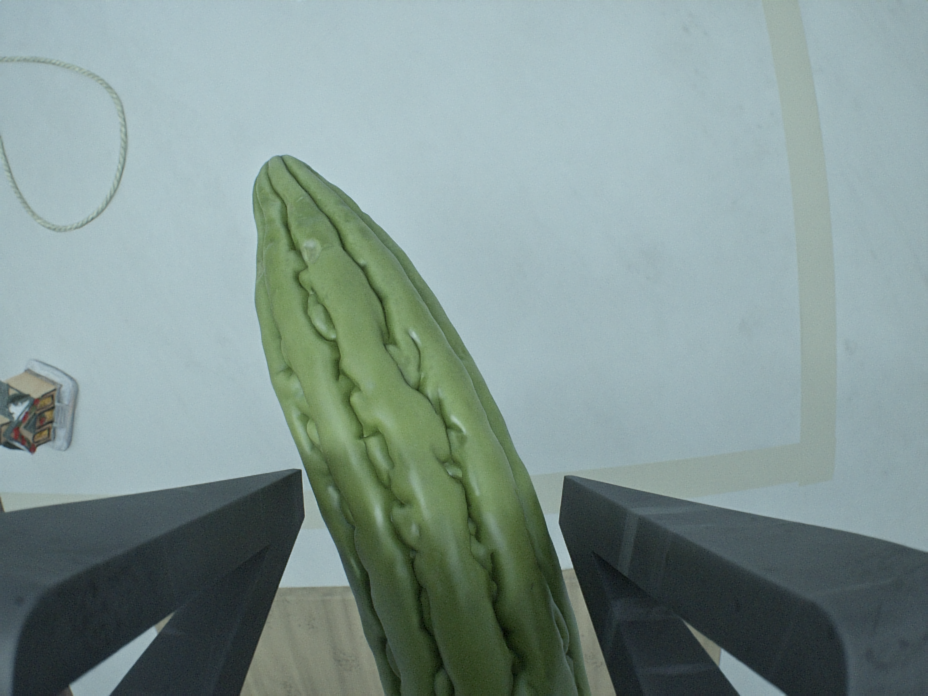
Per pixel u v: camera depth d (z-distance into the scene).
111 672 0.456
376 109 0.374
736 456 0.404
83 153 0.382
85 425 0.416
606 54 0.364
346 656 0.421
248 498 0.087
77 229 0.392
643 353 0.394
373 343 0.100
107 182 0.386
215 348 0.403
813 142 0.367
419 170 0.380
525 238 0.385
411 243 0.388
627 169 0.376
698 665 0.080
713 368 0.395
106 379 0.409
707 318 0.389
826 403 0.396
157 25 0.366
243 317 0.398
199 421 0.411
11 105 0.377
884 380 0.392
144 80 0.373
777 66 0.360
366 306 0.103
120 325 0.402
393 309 0.105
